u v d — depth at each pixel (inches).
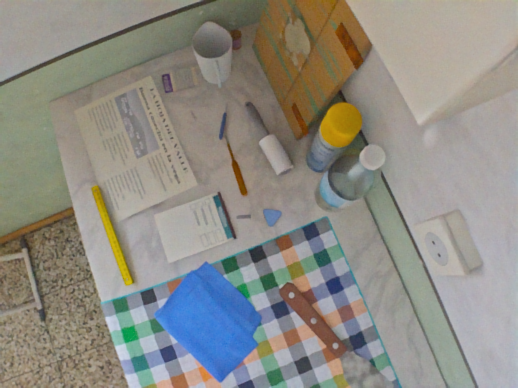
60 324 60.11
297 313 28.00
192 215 29.96
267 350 27.67
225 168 31.17
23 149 38.35
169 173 30.84
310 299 28.64
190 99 32.68
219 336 27.58
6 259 59.11
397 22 8.69
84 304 61.04
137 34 29.80
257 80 33.18
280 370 27.31
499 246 15.95
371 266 29.32
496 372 19.55
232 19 33.11
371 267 29.30
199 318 27.89
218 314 27.98
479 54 6.58
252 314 28.25
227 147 31.62
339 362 27.46
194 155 31.43
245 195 30.13
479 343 20.46
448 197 18.81
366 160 19.76
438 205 20.08
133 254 29.38
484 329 19.45
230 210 30.33
